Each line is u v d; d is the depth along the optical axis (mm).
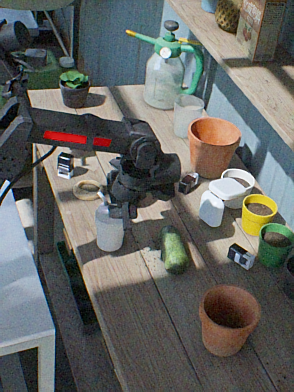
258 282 1443
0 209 1431
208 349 1249
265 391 1202
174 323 1292
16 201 2655
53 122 1058
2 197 1110
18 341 1166
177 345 1248
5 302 1220
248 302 1268
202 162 1693
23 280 1275
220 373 1215
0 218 1407
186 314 1319
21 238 1370
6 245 1344
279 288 1444
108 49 3050
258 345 1291
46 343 1207
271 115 1264
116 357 1195
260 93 1333
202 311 1198
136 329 1258
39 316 1211
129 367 1182
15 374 1751
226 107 1948
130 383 1154
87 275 1349
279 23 1417
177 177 1253
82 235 1445
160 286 1368
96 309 1299
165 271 1408
